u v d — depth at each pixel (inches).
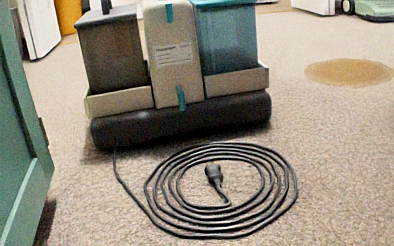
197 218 18.53
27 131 17.53
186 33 23.40
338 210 17.76
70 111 35.07
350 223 16.70
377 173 20.05
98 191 21.96
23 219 14.57
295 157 22.99
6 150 14.83
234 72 25.69
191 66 24.48
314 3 67.54
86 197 21.47
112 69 31.54
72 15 79.33
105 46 61.73
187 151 25.36
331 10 64.81
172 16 21.40
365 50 43.51
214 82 25.72
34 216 15.98
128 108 25.42
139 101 25.34
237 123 26.47
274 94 33.01
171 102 25.39
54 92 41.52
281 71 38.74
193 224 18.36
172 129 25.68
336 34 52.47
